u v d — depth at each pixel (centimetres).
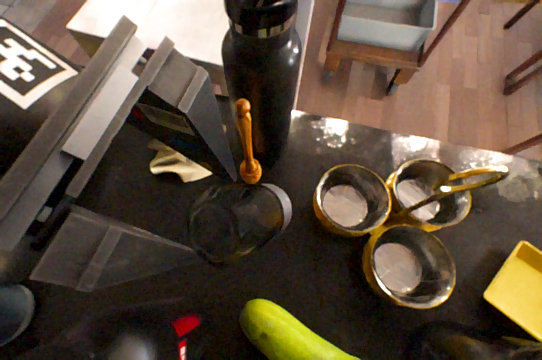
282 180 35.7
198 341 24.2
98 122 9.8
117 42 10.2
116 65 10.7
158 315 18.9
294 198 34.7
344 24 122.9
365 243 31.1
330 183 33.0
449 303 29.6
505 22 166.2
